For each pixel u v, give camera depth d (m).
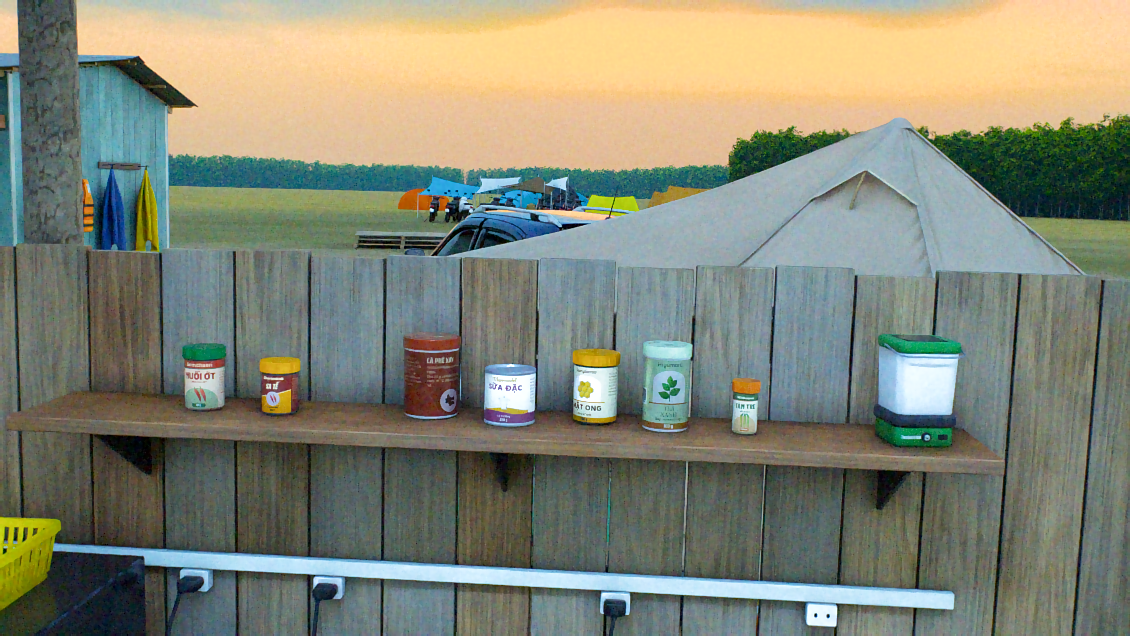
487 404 1.685
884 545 1.782
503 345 1.794
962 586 1.780
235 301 1.831
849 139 5.744
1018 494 1.757
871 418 1.760
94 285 1.836
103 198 12.285
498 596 1.844
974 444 1.637
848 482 1.775
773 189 5.651
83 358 1.853
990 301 1.725
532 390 1.686
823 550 1.791
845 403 1.761
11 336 1.857
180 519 1.872
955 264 5.025
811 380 1.762
